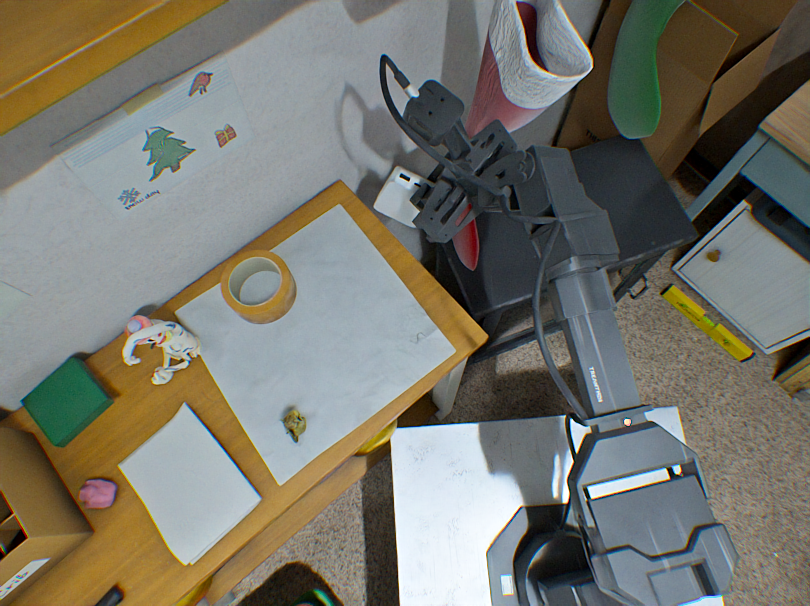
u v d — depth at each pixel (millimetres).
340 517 1414
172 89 591
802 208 1013
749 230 1296
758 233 1279
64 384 727
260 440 756
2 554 703
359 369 790
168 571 699
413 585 775
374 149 964
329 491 1278
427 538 797
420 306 824
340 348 802
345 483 1284
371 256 856
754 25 1085
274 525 1253
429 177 658
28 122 511
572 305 446
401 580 777
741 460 1444
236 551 711
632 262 1067
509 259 1058
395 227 1278
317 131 819
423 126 512
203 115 647
